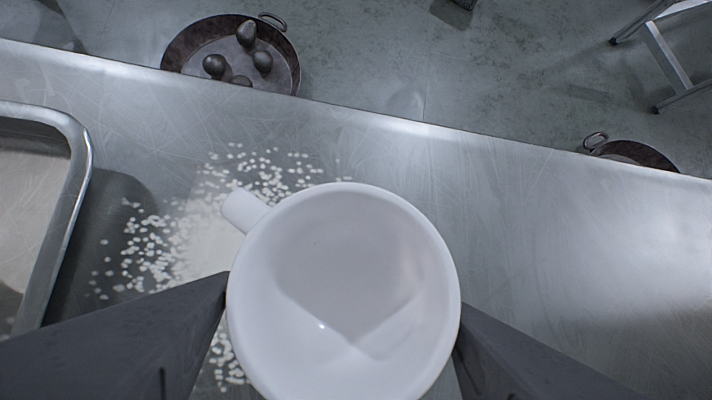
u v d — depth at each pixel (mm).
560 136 1212
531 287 180
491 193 190
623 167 204
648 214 199
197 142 176
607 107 1267
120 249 159
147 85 180
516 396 62
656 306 186
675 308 187
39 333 53
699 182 209
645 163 1212
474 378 78
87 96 175
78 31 1082
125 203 165
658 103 1257
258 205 96
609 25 1365
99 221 161
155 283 158
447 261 85
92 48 1074
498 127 1189
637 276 189
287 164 179
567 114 1238
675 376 178
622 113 1269
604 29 1357
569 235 190
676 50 1378
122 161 169
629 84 1306
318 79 1147
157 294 75
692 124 1298
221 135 179
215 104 182
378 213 105
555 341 175
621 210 197
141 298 72
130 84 179
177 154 173
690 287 191
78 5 1103
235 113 182
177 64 1075
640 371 176
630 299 185
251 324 89
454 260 178
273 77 1125
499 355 69
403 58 1208
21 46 176
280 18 1120
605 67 1311
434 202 184
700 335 185
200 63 1104
